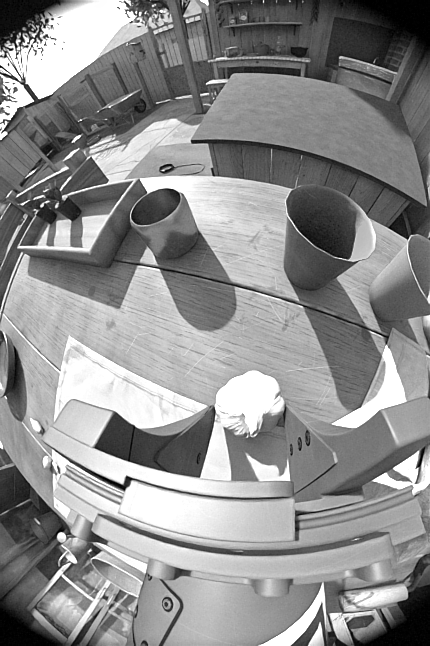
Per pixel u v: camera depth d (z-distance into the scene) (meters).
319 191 0.102
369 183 0.381
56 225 0.252
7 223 0.544
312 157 0.394
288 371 0.154
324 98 0.323
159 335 0.178
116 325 0.189
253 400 0.116
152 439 0.054
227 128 0.434
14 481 0.724
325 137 0.356
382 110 0.254
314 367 0.150
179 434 0.076
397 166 0.292
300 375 0.151
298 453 0.081
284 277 0.170
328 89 0.307
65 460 0.167
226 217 0.193
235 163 0.567
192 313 0.177
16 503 0.693
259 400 0.115
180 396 0.164
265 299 0.169
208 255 0.186
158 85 1.658
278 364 0.157
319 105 0.336
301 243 0.103
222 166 0.601
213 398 0.160
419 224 0.407
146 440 0.051
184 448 0.077
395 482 0.092
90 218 0.228
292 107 0.367
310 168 0.461
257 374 0.131
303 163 0.454
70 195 0.219
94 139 2.022
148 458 0.050
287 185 0.592
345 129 0.328
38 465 0.174
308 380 0.149
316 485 0.051
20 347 0.221
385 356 0.135
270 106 0.387
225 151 0.517
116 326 0.189
